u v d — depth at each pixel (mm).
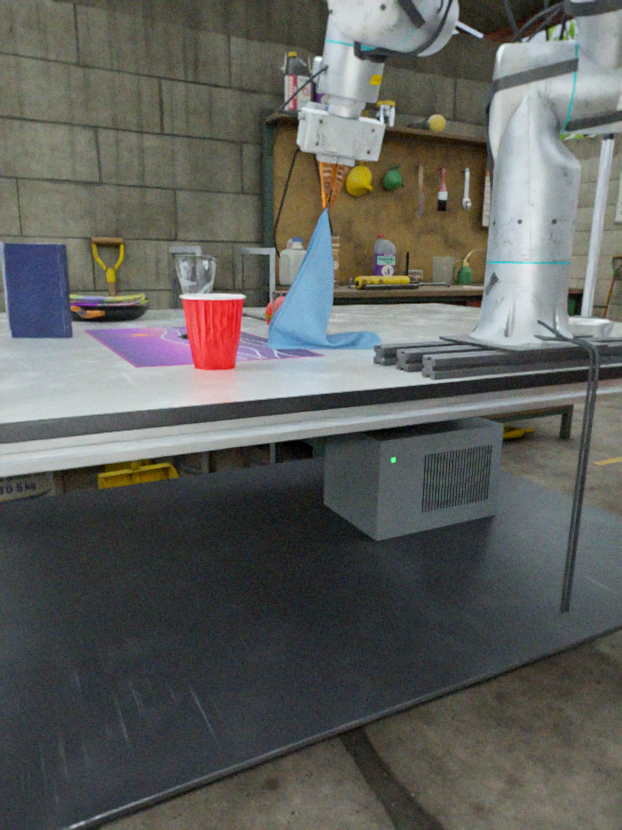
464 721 1306
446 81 3209
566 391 988
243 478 2043
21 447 631
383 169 3111
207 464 2775
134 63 2520
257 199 2879
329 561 1489
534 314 941
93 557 1493
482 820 1078
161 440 704
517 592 1363
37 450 639
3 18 2289
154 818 1072
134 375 861
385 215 3173
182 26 2573
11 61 2328
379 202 3141
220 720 974
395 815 1094
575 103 878
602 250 5673
